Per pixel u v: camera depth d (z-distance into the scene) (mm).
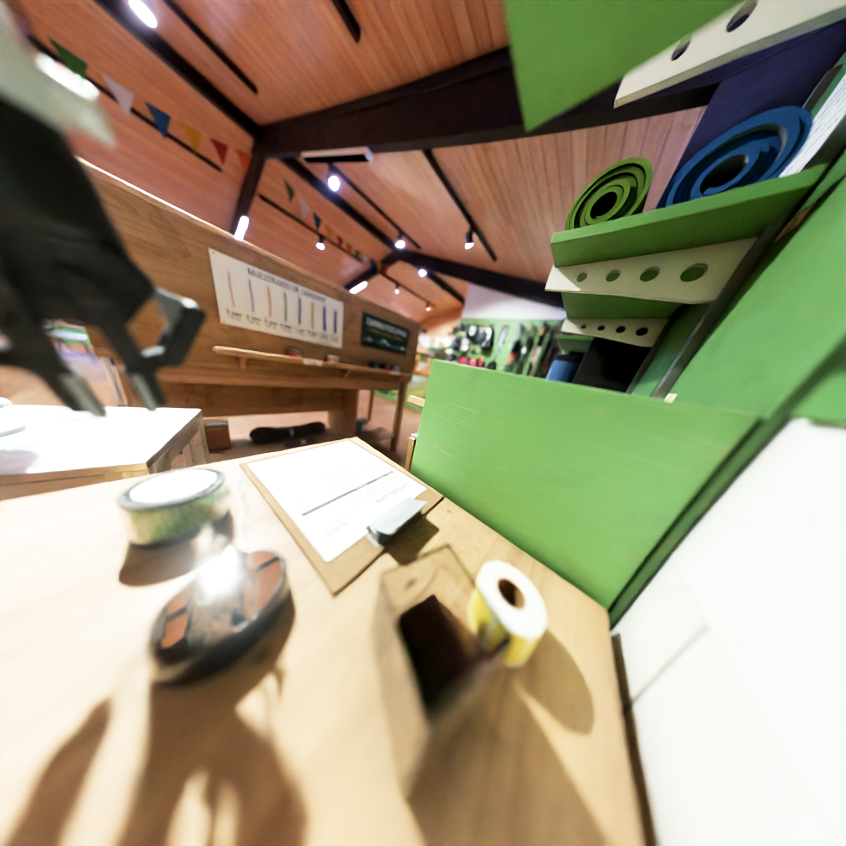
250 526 263
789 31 323
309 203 3606
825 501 135
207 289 946
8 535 219
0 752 127
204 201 3660
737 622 148
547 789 141
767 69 621
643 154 1097
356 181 2687
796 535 139
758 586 145
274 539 252
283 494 316
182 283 894
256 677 156
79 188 125
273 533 259
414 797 129
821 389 156
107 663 154
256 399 1451
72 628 167
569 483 270
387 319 1691
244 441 1627
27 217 114
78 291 138
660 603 213
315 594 207
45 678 148
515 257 2594
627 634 239
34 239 128
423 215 2663
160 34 2126
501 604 191
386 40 1162
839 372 152
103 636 165
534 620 185
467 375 344
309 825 118
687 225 333
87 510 251
